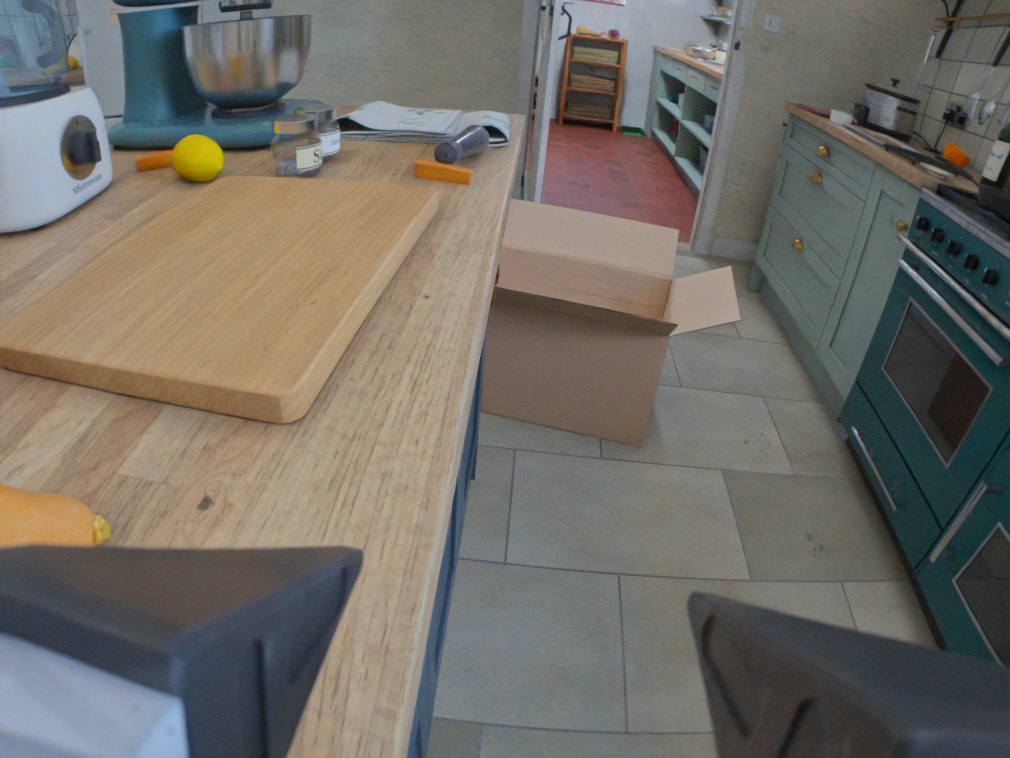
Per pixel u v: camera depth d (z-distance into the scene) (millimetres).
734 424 1855
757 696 62
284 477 284
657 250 1848
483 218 592
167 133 772
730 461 1706
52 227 542
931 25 1942
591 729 1030
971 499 998
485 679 1112
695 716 1052
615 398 1662
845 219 1803
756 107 2585
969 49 1732
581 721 1044
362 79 2681
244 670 50
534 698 1083
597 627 1229
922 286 1249
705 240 2989
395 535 262
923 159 1462
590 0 5072
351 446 307
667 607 1278
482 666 1136
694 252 3044
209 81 747
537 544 1413
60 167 529
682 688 1107
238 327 352
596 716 1054
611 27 5211
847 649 57
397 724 190
